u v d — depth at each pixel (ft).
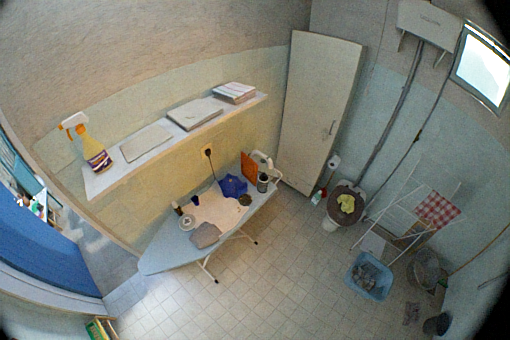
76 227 5.477
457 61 1.561
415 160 3.578
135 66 1.737
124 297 3.934
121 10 1.202
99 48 1.287
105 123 1.782
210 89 2.807
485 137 1.542
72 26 0.910
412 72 2.535
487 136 1.480
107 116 1.763
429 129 2.908
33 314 1.069
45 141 1.217
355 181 5.632
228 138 3.863
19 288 1.038
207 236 2.838
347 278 4.019
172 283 4.505
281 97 4.663
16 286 0.989
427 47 2.009
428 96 2.579
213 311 3.965
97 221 2.247
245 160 3.537
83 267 4.111
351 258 4.837
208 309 4.002
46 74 0.951
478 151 1.821
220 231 2.995
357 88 4.005
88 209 2.025
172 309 3.910
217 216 3.248
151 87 2.038
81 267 3.985
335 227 5.351
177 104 2.495
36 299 1.311
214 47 2.415
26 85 0.804
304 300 4.089
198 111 2.319
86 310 2.631
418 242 4.043
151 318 3.606
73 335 1.693
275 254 5.227
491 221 1.564
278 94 4.471
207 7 1.906
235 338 3.383
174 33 1.846
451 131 2.389
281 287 4.451
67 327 1.737
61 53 0.978
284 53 3.731
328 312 3.704
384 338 2.572
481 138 1.659
